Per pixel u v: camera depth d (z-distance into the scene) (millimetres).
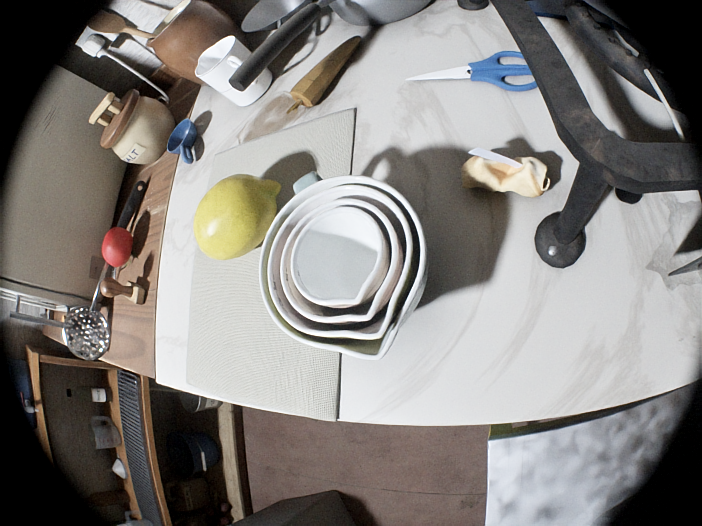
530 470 260
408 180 278
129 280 459
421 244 188
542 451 260
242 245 290
